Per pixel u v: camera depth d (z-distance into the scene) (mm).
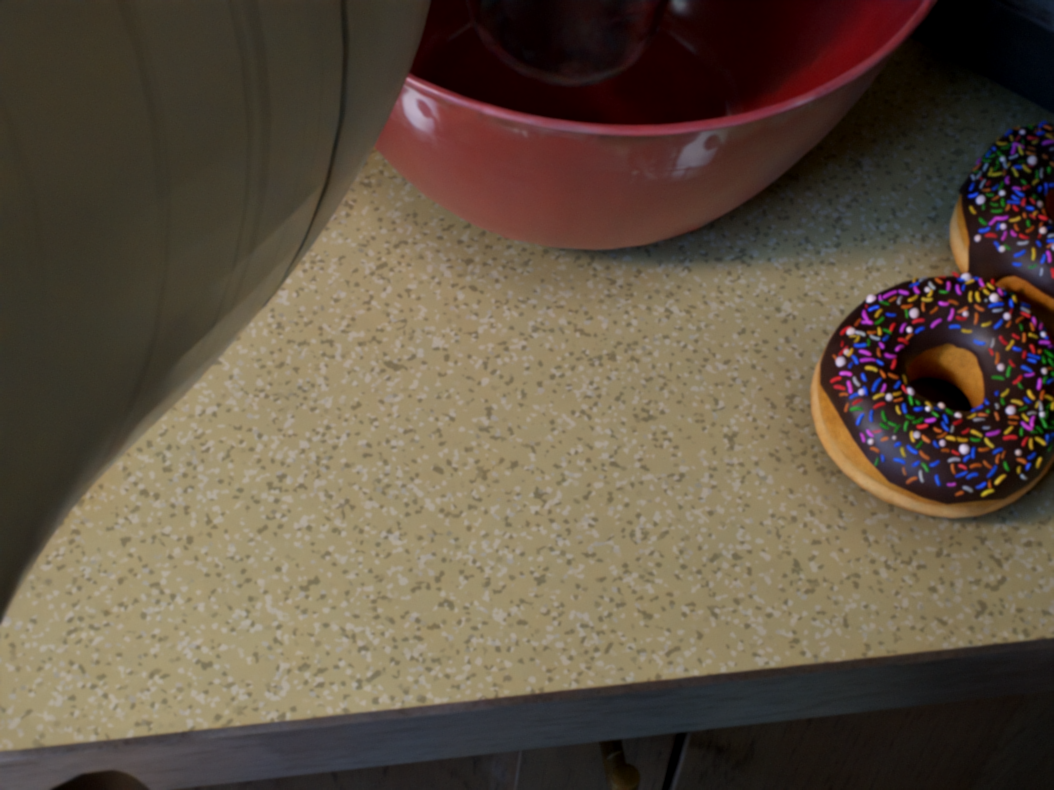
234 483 834
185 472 835
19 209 163
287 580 810
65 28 168
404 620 804
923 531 844
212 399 857
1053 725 979
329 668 790
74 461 186
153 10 180
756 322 900
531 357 881
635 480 849
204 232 193
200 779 795
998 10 942
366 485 838
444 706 783
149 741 766
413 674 791
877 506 850
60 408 177
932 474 816
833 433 836
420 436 853
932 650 813
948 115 979
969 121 978
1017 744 991
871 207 943
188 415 851
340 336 880
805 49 940
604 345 887
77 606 797
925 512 834
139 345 188
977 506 823
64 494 188
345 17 220
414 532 827
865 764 982
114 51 174
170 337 195
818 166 955
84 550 811
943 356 862
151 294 186
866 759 978
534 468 848
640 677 797
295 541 821
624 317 896
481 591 814
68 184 168
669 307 901
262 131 201
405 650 796
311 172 219
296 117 209
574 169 786
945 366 865
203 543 817
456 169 814
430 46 969
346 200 923
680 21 988
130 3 177
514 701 786
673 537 834
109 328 180
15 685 776
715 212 859
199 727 772
